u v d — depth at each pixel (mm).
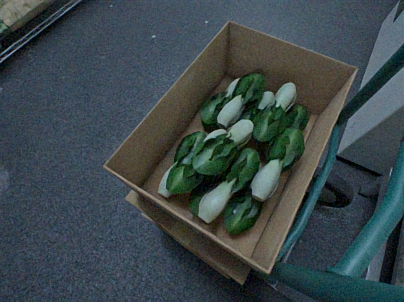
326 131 366
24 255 912
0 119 1205
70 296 848
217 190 376
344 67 416
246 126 408
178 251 909
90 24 1535
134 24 1527
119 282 865
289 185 429
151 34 1480
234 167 391
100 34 1488
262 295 640
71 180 1049
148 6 1610
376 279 681
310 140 472
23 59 1399
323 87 477
